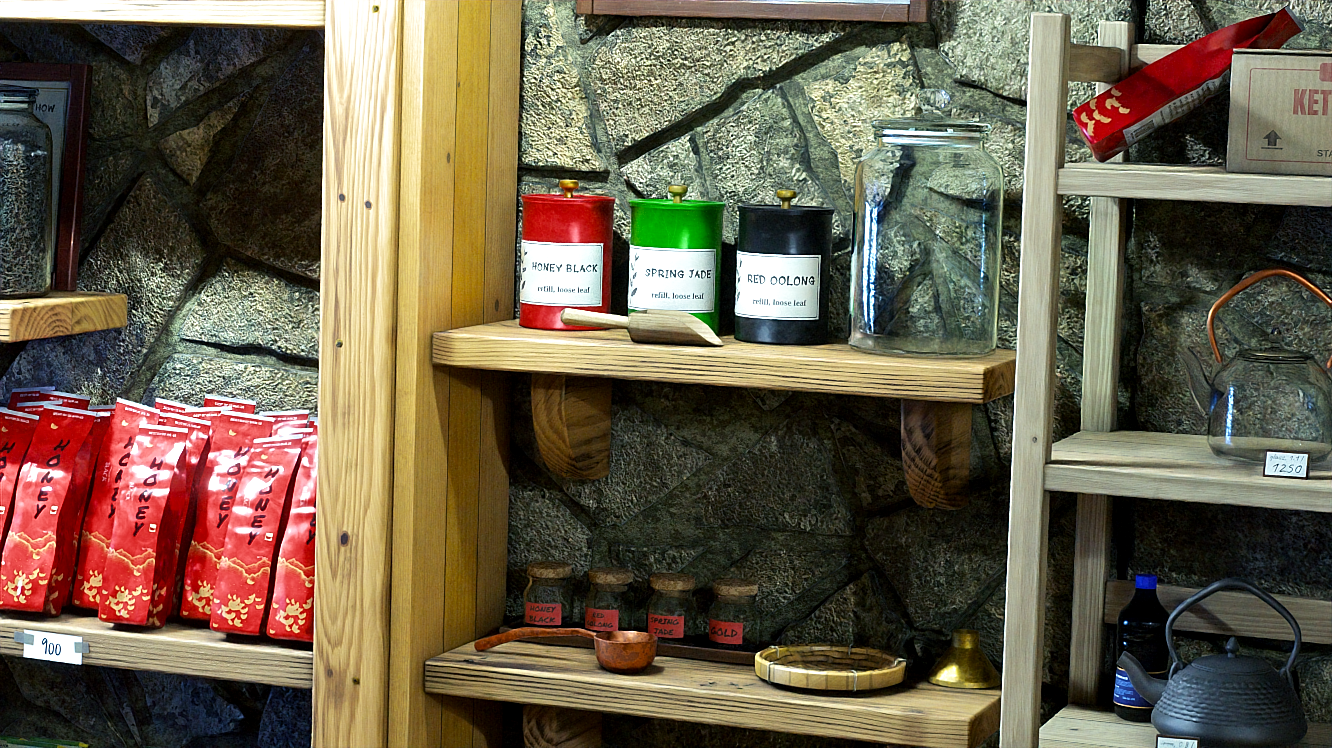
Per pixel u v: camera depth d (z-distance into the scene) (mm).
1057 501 3520
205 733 3955
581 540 3733
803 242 3449
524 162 3715
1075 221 3478
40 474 3727
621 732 3749
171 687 3963
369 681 3495
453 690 3513
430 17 3432
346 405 3474
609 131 3668
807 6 3533
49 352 3970
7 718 4074
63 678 4023
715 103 3627
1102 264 3414
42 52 3950
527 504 3758
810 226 3451
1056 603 3526
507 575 3764
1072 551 3519
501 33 3625
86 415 3773
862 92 3555
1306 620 3377
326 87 3449
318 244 3816
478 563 3663
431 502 3521
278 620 3565
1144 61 3387
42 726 4055
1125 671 3288
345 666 3504
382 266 3443
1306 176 3065
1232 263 3430
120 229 3911
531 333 3507
